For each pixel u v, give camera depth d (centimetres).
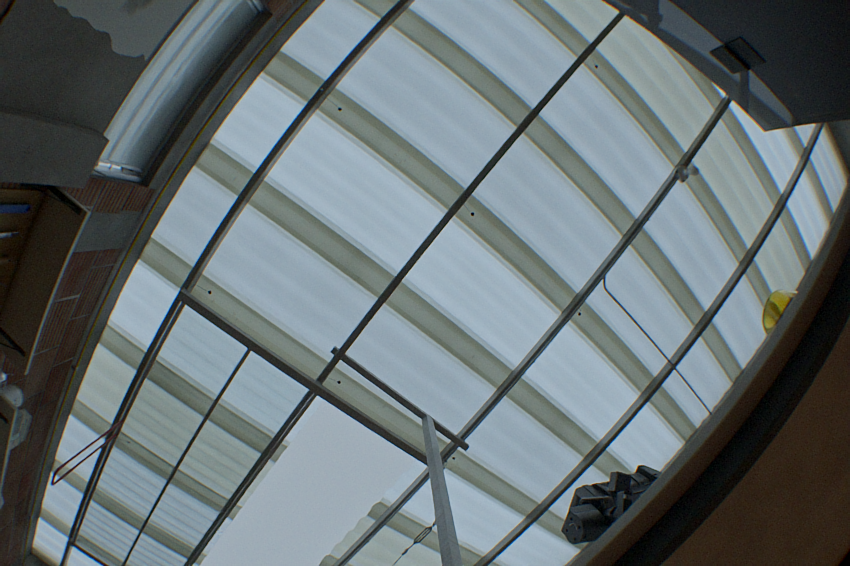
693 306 250.6
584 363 255.2
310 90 191.0
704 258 240.0
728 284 239.9
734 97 49.5
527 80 195.4
